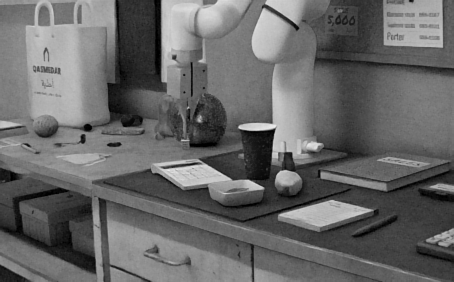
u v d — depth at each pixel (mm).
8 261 2118
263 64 2124
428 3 1705
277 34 1721
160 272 1577
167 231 1540
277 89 1828
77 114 2337
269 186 1600
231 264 1417
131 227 1627
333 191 1550
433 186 1523
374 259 1163
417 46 1743
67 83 2336
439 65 1705
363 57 1854
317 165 1799
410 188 1573
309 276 1282
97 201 1733
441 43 1696
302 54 1806
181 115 1965
